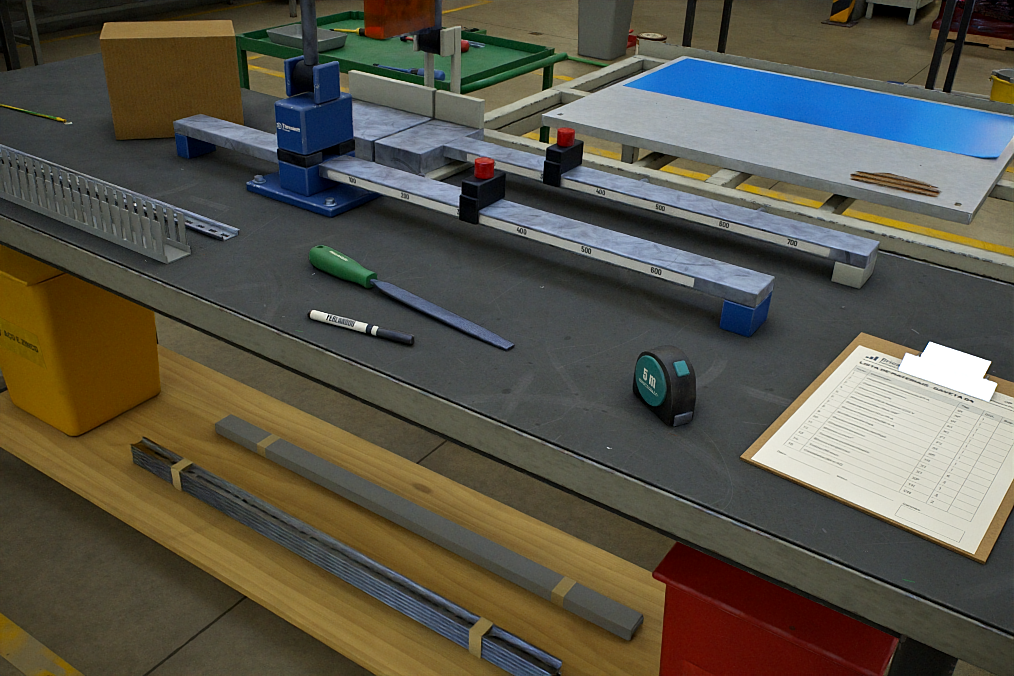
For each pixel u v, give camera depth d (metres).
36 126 1.744
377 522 1.838
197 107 1.704
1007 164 1.984
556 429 0.977
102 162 1.596
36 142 1.669
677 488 0.901
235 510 1.815
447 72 2.523
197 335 2.821
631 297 1.241
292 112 1.406
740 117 2.163
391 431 2.440
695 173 4.215
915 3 7.236
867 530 0.859
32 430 2.051
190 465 1.892
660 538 2.127
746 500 0.889
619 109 2.181
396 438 2.414
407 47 2.748
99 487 1.896
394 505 1.844
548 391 1.038
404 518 1.816
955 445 0.974
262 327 1.143
